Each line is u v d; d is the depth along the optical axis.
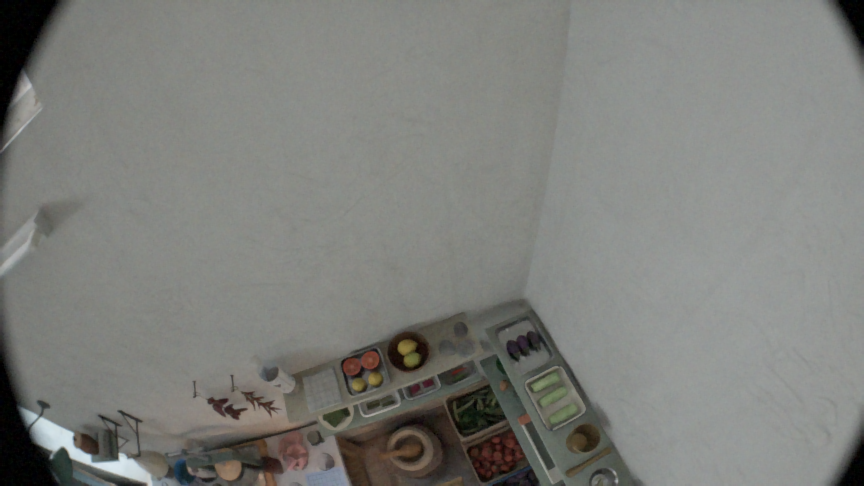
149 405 1.034
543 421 1.127
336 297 1.003
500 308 1.496
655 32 0.444
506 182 0.930
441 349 1.268
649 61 0.488
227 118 0.517
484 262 1.175
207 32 0.395
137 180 0.496
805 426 0.305
